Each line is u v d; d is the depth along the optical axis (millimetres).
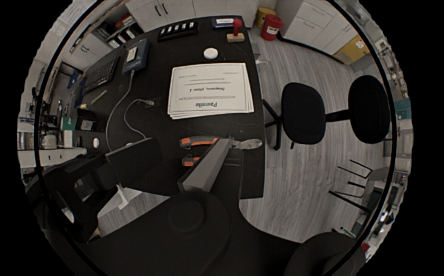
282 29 776
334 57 820
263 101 853
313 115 470
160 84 251
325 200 853
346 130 849
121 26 593
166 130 246
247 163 231
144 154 59
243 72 234
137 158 54
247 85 233
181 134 243
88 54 661
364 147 784
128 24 616
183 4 568
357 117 240
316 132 468
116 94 265
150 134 249
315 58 903
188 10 658
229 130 235
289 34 757
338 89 867
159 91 250
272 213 915
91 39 469
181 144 211
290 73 935
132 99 257
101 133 267
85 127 216
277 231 897
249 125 232
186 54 248
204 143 215
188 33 241
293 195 903
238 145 221
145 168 59
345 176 828
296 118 480
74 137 294
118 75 268
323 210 846
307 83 916
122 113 259
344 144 850
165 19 721
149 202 1017
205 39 246
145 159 60
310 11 334
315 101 470
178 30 239
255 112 232
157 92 251
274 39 953
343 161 844
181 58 249
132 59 227
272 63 952
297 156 914
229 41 234
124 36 789
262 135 230
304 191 892
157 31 262
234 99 234
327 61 882
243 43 238
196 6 618
